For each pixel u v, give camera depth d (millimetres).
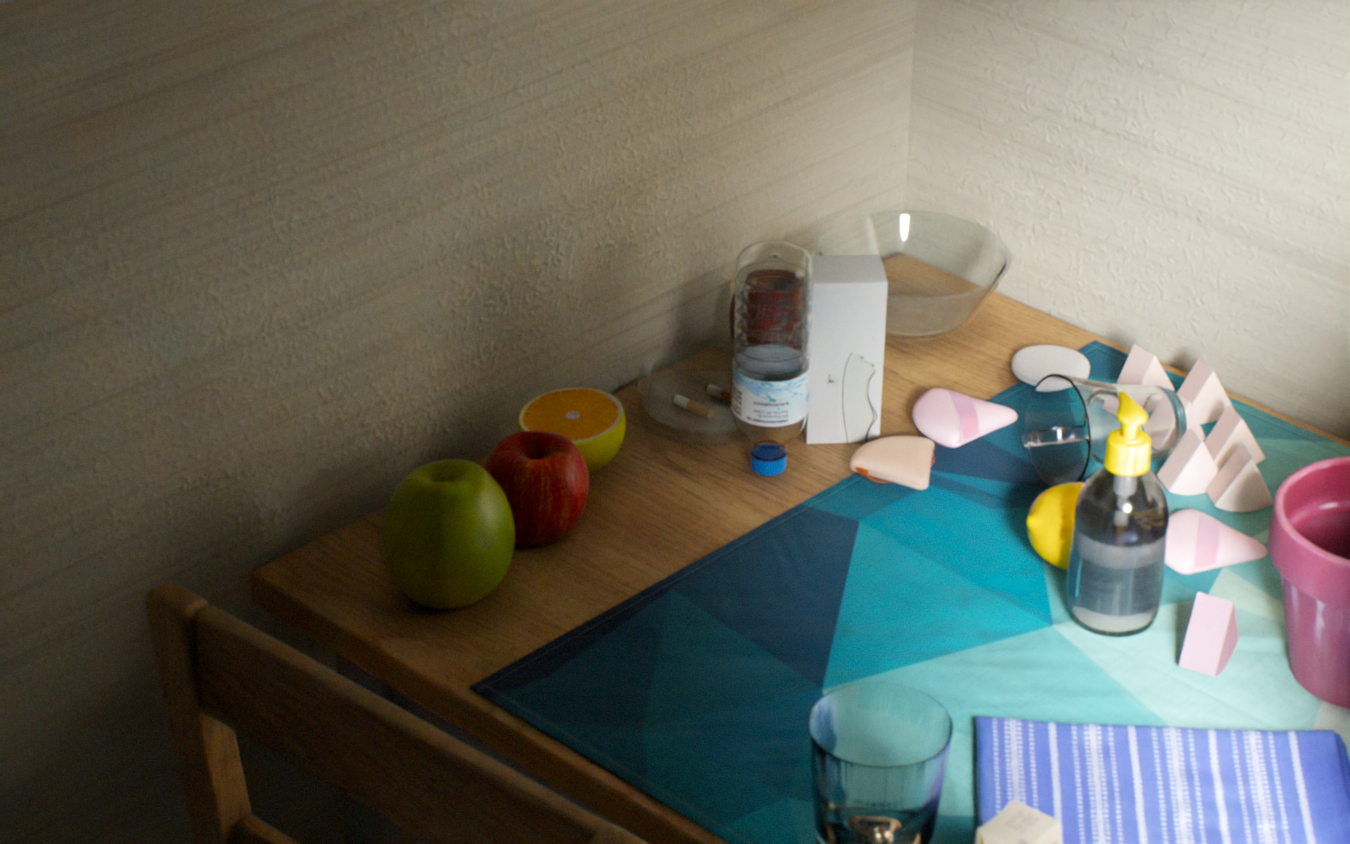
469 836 1780
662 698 2027
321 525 2215
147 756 2169
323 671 1832
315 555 2173
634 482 2265
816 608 2122
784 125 2441
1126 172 2418
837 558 2177
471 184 2200
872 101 2515
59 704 2088
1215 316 2407
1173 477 2251
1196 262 2401
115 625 2099
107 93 1926
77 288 1966
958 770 1963
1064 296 2511
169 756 2186
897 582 2151
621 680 2044
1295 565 1978
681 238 2398
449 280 2220
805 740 1989
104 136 1937
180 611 1879
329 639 2112
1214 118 2338
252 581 2156
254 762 2254
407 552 2075
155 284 2014
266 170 2049
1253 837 1890
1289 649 2050
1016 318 2494
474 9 2138
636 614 2112
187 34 1957
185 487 2101
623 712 2013
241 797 1981
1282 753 1962
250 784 2260
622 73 2276
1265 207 2335
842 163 2516
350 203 2118
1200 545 2161
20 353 1951
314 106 2060
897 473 2246
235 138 2019
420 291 2202
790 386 2223
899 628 2102
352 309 2157
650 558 2176
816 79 2450
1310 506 2061
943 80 2519
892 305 2510
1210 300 2405
